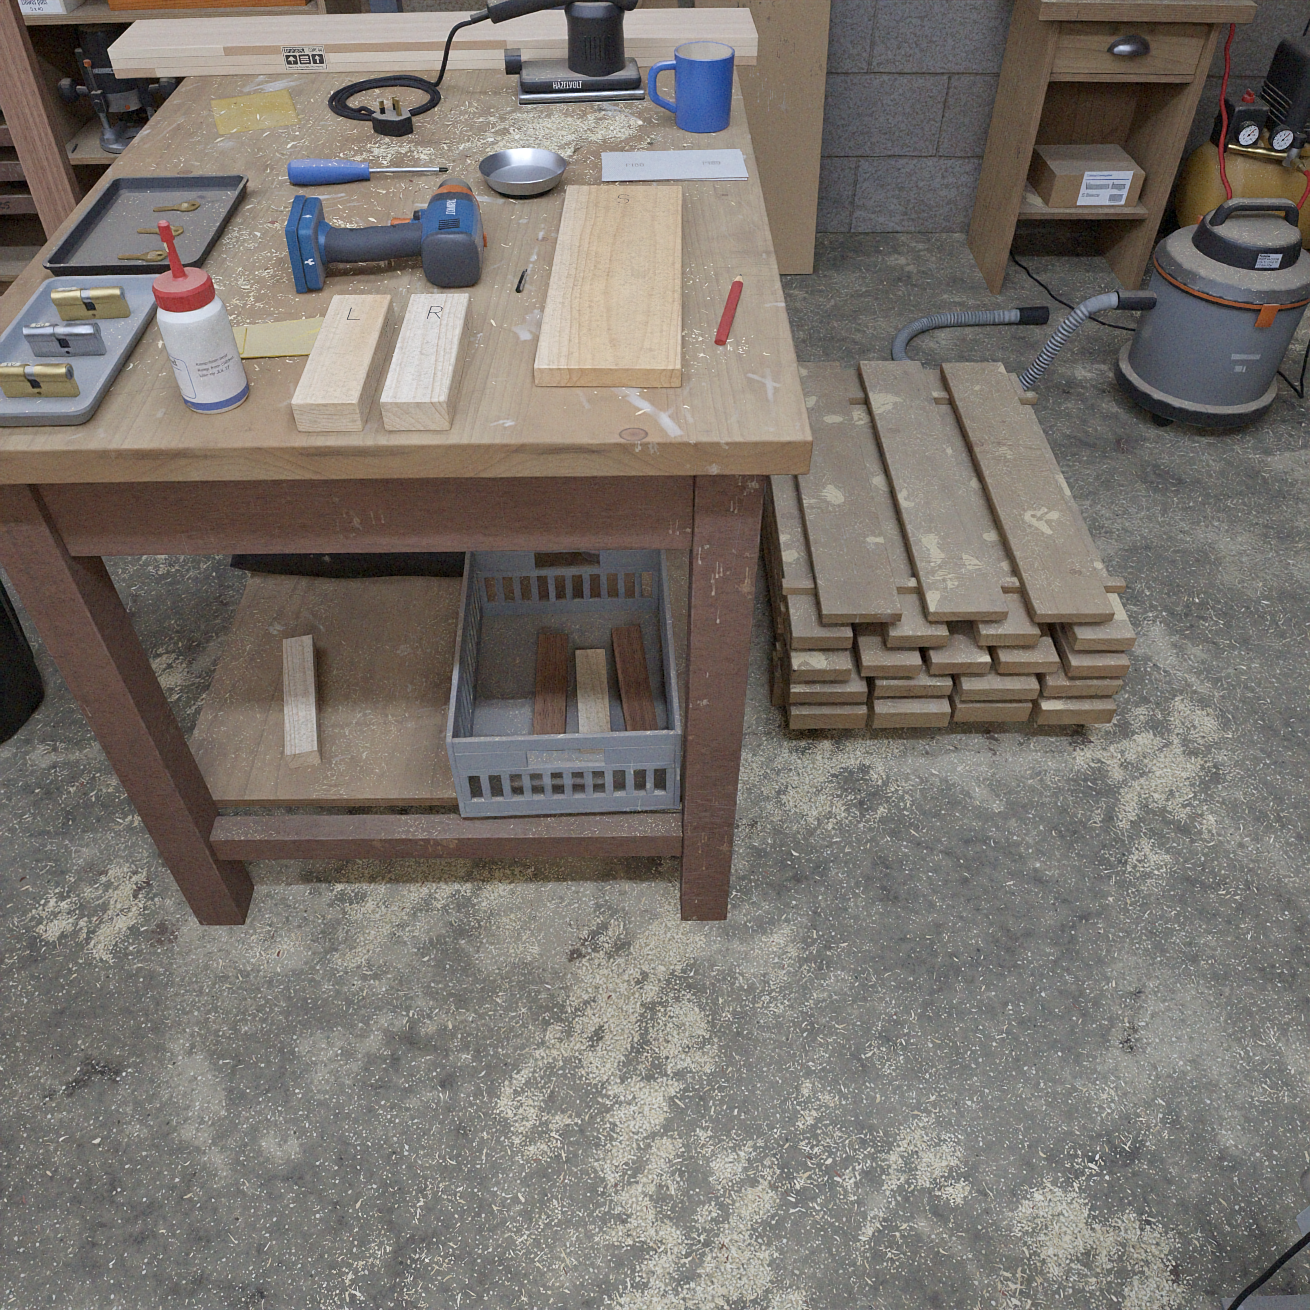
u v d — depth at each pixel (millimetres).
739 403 1041
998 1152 1410
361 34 1696
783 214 2997
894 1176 1389
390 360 1097
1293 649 2050
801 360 2767
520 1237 1341
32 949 1615
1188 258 2332
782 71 2805
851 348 2808
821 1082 1477
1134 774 1843
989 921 1649
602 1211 1362
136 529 1124
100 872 1710
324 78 1683
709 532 1120
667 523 1129
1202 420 2459
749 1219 1354
